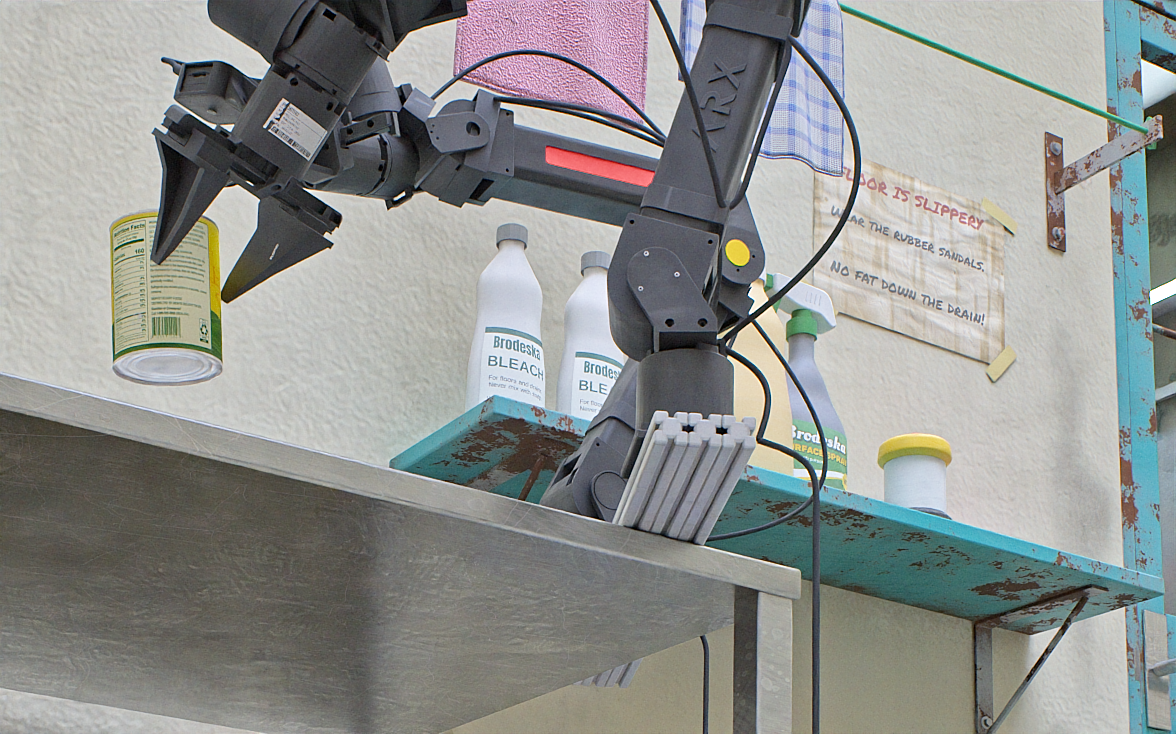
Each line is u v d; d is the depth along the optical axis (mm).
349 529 1294
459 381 2051
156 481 1225
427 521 1273
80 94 1896
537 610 1444
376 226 2036
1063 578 2187
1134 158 2680
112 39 1924
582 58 1998
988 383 2442
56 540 1341
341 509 1259
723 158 1290
